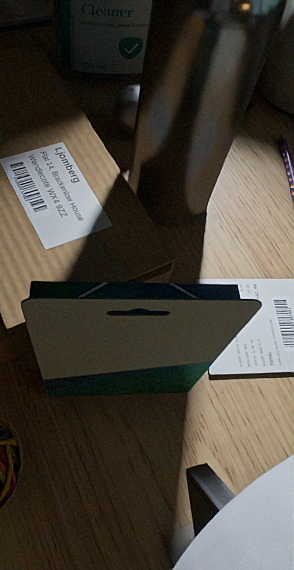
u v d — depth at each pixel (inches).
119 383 10.31
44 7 26.60
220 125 10.59
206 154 11.38
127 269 11.25
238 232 14.46
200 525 3.05
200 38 8.57
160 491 10.38
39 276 10.76
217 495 2.78
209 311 6.82
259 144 16.62
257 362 12.26
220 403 11.62
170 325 7.24
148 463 10.63
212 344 8.24
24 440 10.43
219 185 15.31
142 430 10.97
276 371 12.23
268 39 8.97
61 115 13.46
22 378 11.11
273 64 16.42
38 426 10.63
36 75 14.15
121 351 8.25
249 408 11.68
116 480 10.34
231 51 8.76
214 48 8.69
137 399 11.31
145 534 9.90
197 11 8.17
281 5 8.51
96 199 12.15
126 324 7.07
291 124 17.47
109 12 14.20
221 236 14.27
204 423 11.30
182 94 9.79
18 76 14.00
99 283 7.43
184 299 6.38
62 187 12.15
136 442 10.82
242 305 6.69
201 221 14.43
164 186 12.46
